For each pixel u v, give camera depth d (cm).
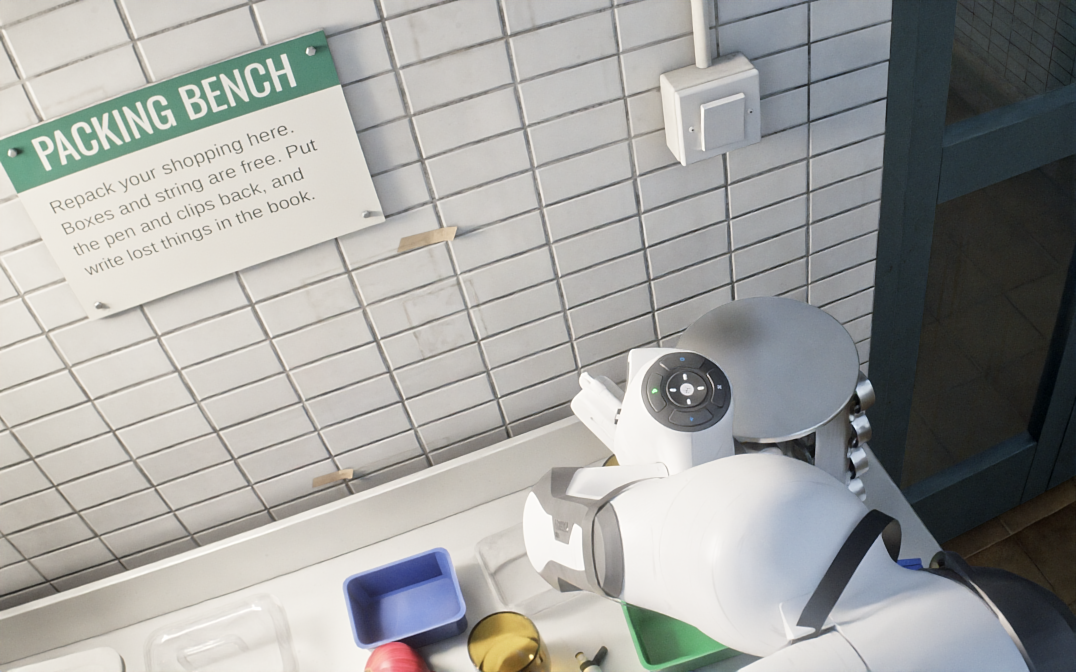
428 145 92.0
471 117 92.3
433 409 112.4
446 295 103.5
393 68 85.8
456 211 97.8
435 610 110.2
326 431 107.1
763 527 46.7
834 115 112.7
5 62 68.4
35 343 83.6
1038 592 44.3
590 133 99.5
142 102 75.9
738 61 99.8
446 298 103.7
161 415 95.4
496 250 103.0
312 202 89.2
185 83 76.9
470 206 98.2
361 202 91.6
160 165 79.8
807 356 102.8
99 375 89.1
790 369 101.6
